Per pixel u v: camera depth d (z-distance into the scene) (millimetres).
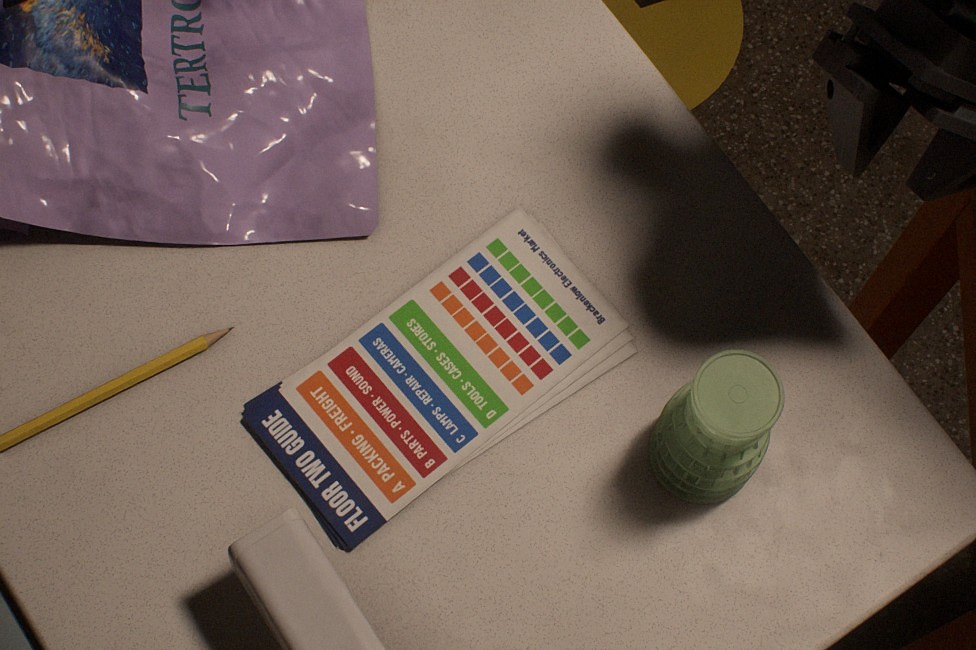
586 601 879
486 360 922
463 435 905
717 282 951
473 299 935
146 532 882
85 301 929
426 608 874
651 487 904
